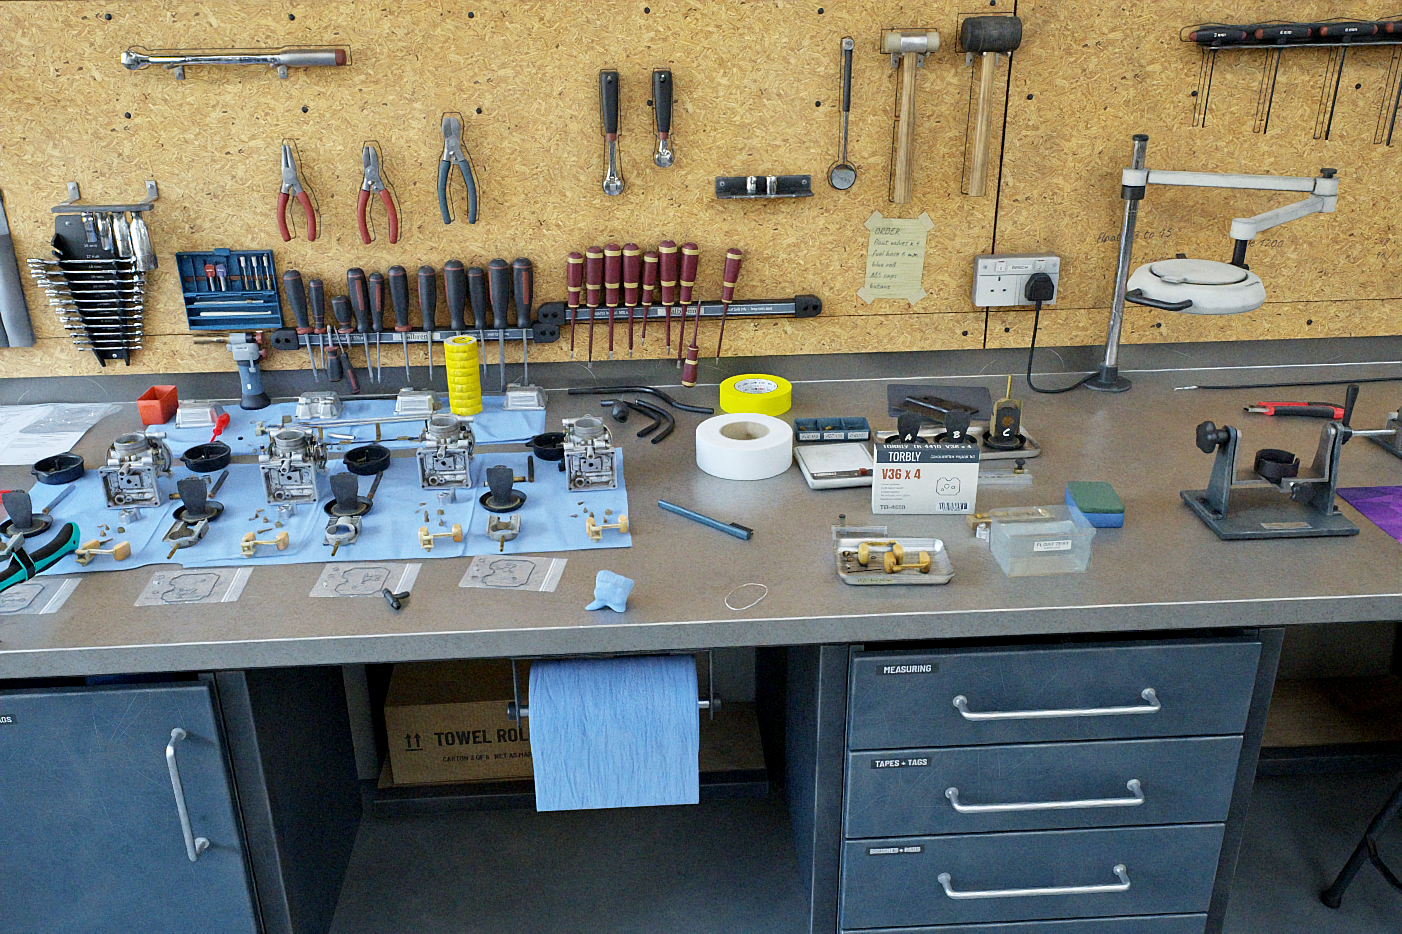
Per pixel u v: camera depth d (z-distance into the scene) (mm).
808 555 1719
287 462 1857
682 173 2168
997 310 2306
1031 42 2113
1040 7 2091
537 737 1669
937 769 1722
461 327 2220
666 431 2117
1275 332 2357
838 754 1729
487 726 2362
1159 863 1815
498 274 2177
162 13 2015
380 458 2033
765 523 1811
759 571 1679
